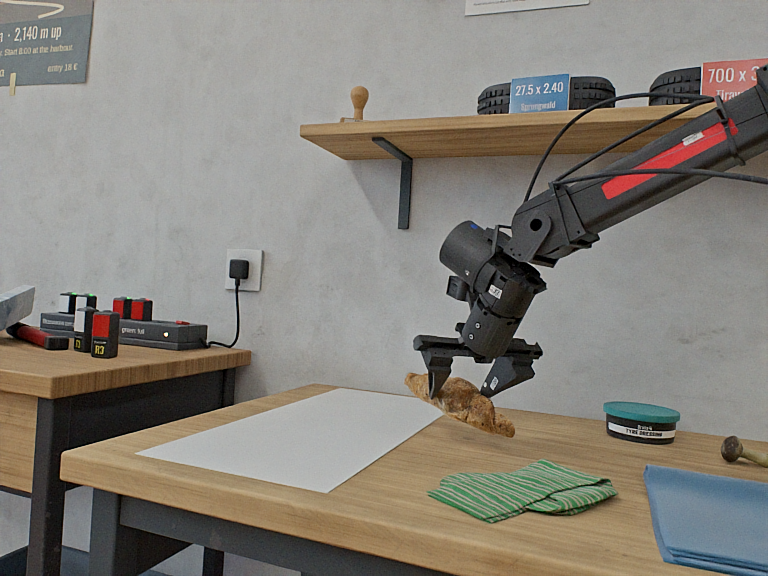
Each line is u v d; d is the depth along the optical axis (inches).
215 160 48.14
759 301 33.86
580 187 23.02
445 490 21.05
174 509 22.82
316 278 44.41
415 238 41.62
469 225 26.26
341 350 43.48
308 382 44.40
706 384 34.72
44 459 30.29
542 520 19.29
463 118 33.52
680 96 21.45
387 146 37.76
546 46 38.69
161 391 38.01
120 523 23.79
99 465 22.73
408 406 36.71
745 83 29.55
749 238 34.14
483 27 40.28
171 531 22.84
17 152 56.70
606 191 22.49
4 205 57.14
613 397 36.56
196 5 49.33
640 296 36.17
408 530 18.11
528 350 28.42
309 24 45.29
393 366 41.94
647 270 36.07
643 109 30.07
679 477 22.82
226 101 47.92
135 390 35.90
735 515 20.23
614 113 30.57
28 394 29.78
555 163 38.26
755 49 34.31
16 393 31.52
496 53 39.90
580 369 37.32
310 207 44.78
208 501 20.83
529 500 20.17
